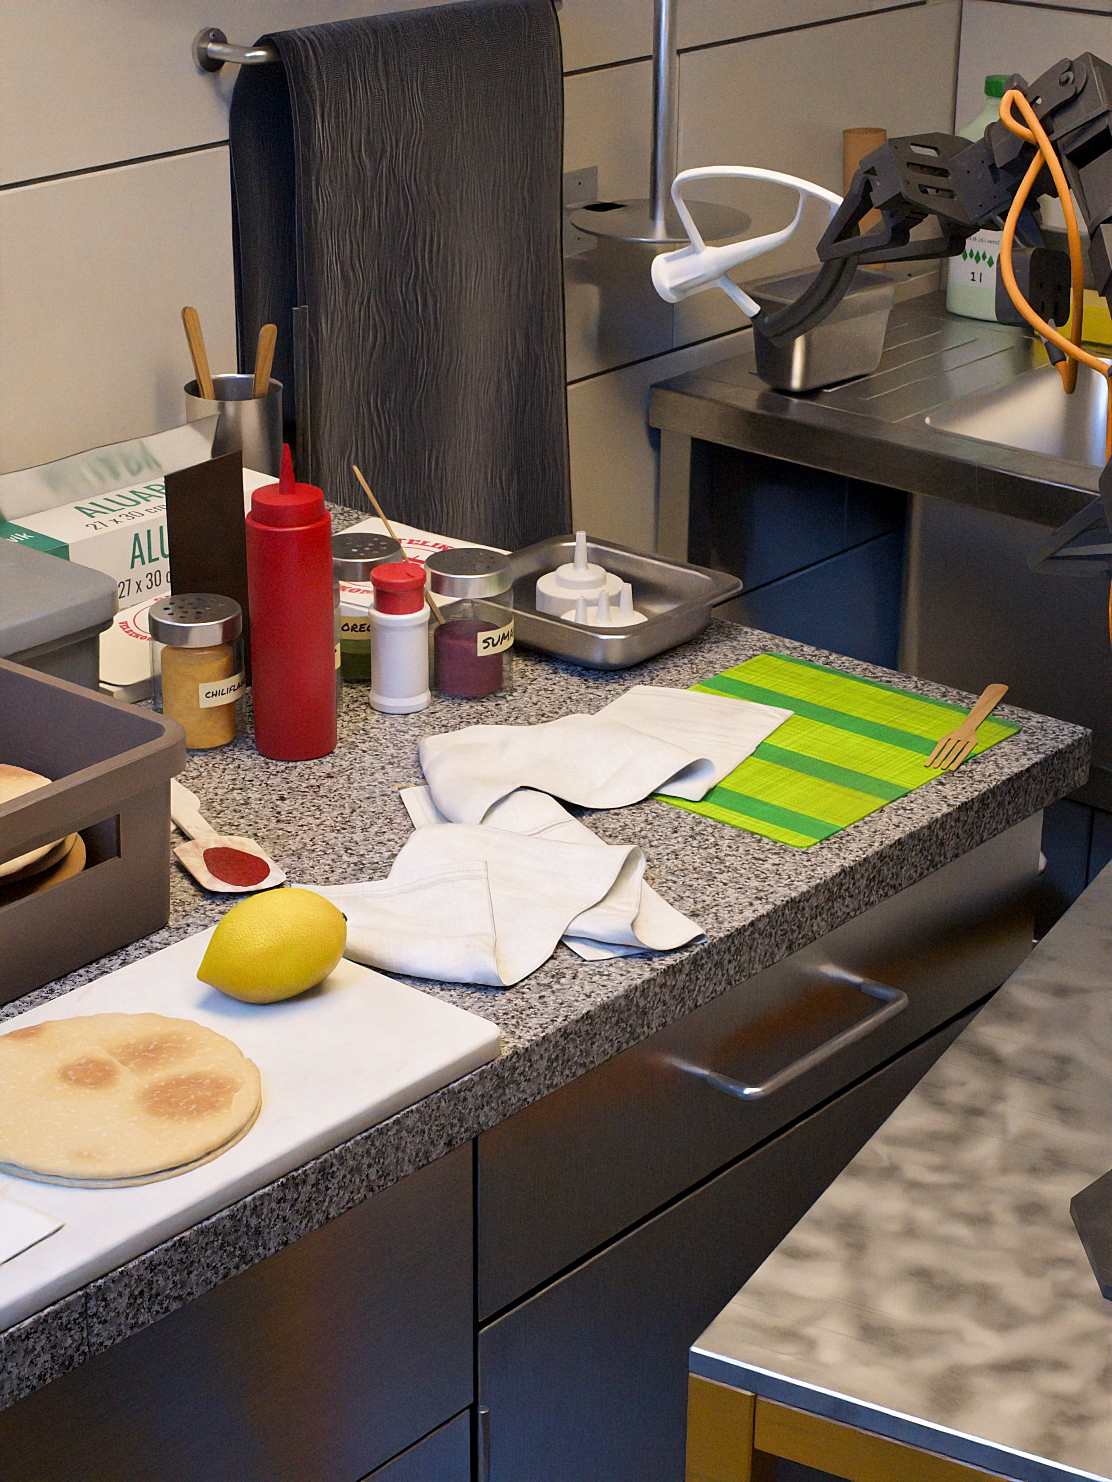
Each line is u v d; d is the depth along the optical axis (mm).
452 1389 1608
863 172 1786
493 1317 1627
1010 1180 1650
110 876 1611
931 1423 1440
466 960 1597
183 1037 1489
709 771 1837
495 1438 1654
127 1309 1350
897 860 1791
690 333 2940
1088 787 3349
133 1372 1396
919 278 3239
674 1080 1699
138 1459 1416
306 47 2328
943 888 1887
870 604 3341
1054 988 1866
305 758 1884
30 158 2232
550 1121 1612
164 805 1630
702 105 2856
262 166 2414
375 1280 1526
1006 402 2905
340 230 2395
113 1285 1338
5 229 2232
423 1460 1604
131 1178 1377
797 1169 1838
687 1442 1521
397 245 2446
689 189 2875
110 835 1687
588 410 2845
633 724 1937
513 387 2620
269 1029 1522
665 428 2894
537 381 2637
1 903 1592
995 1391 1464
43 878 1618
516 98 2522
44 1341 1313
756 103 2922
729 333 2997
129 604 2150
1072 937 1933
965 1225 1606
